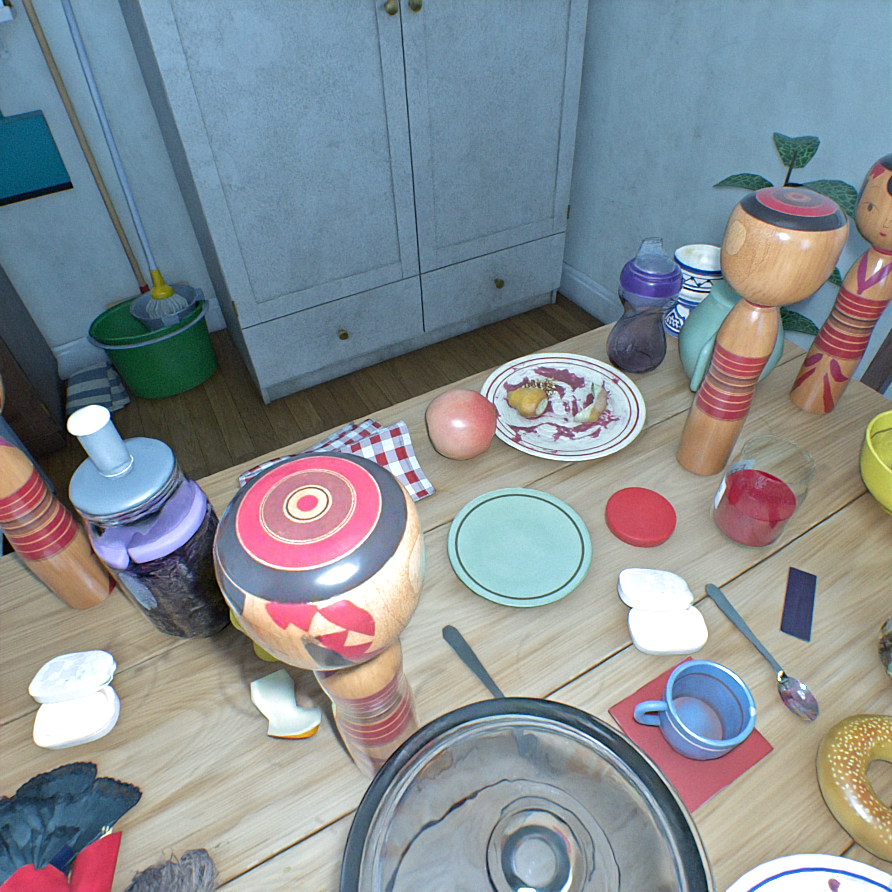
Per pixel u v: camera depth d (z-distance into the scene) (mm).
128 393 2008
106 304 2011
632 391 708
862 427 672
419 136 1599
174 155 1618
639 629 498
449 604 532
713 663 417
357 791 422
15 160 1568
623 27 1611
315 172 1530
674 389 737
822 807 396
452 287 1982
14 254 1782
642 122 1687
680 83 1523
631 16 1573
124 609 540
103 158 1748
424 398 745
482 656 494
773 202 436
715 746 378
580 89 1854
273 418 1875
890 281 569
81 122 1662
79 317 1999
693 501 605
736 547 561
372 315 1893
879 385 910
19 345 1648
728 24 1341
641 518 578
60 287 1909
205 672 493
